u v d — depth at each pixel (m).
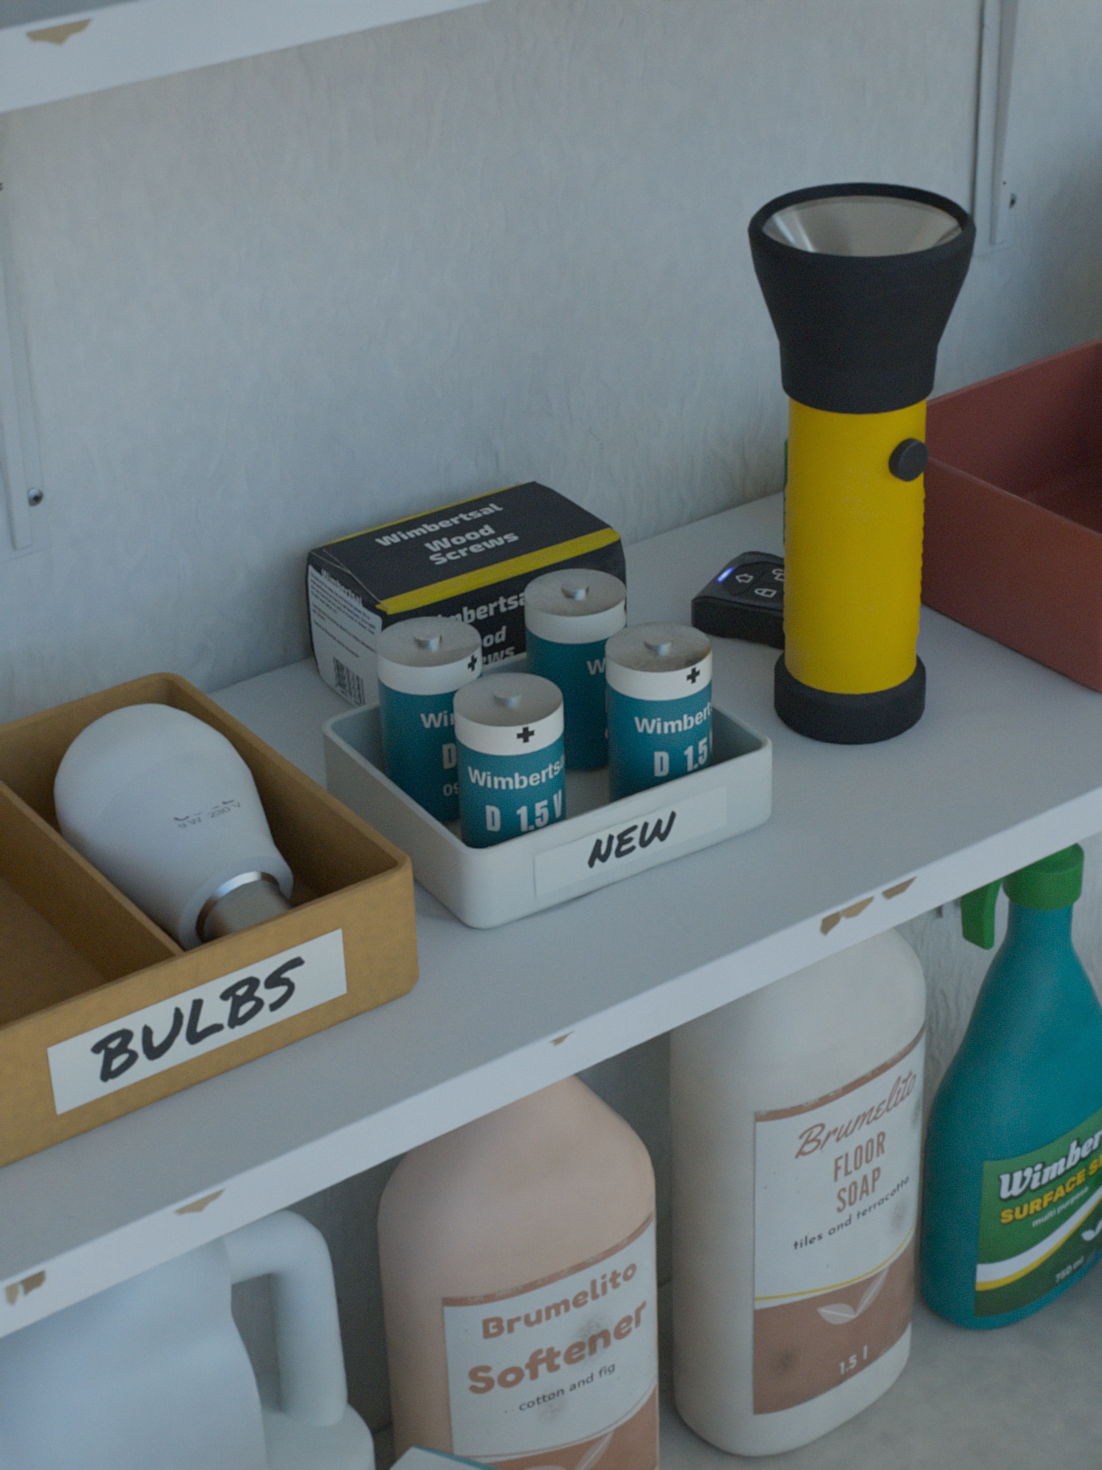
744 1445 1.184
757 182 1.056
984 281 1.149
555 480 1.057
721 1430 1.184
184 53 0.620
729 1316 1.150
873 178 1.090
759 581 1.029
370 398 0.992
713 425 1.093
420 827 0.870
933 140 1.101
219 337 0.945
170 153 0.906
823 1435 1.199
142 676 0.982
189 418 0.951
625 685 0.880
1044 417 1.092
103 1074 0.777
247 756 0.885
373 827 0.902
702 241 1.052
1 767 0.895
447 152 0.969
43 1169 0.772
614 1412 1.113
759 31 1.028
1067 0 1.113
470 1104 0.810
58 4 0.607
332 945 0.808
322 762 0.954
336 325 0.971
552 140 0.993
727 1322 1.152
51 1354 0.936
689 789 0.883
